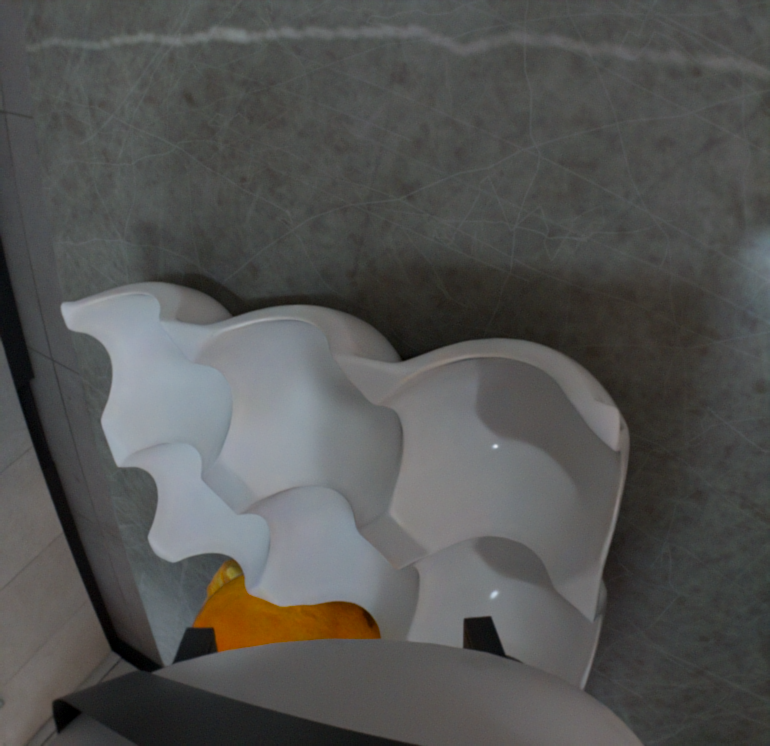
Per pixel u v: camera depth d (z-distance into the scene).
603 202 0.147
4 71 1.561
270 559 0.228
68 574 2.704
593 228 0.151
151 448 0.231
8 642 2.454
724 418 0.158
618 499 0.153
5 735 2.554
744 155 0.126
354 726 0.056
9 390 2.136
